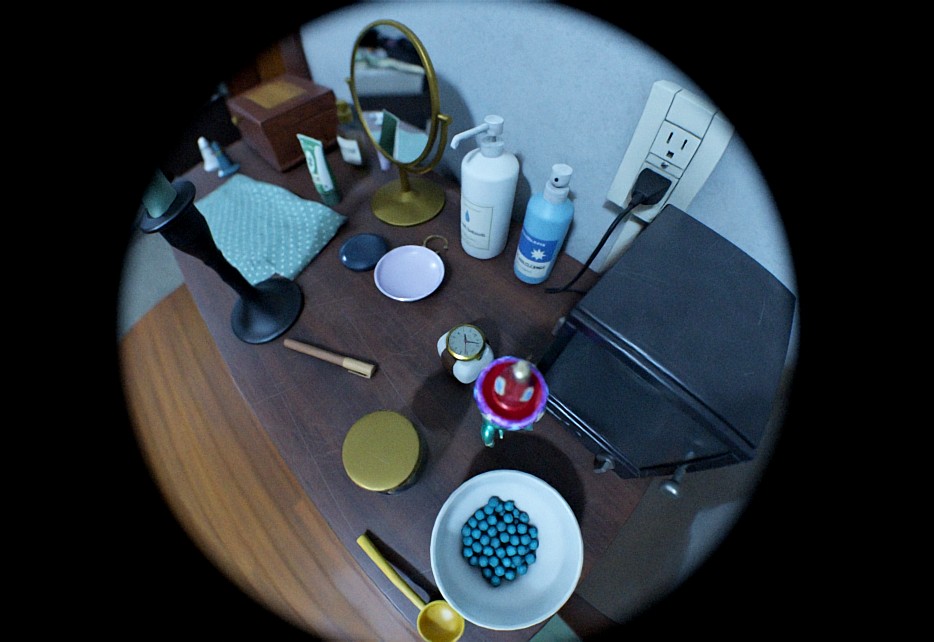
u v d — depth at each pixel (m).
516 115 0.341
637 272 0.183
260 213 0.451
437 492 0.265
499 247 0.385
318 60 0.538
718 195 0.239
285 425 0.294
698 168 0.209
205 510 0.872
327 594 0.774
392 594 0.224
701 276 0.182
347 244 0.393
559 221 0.286
